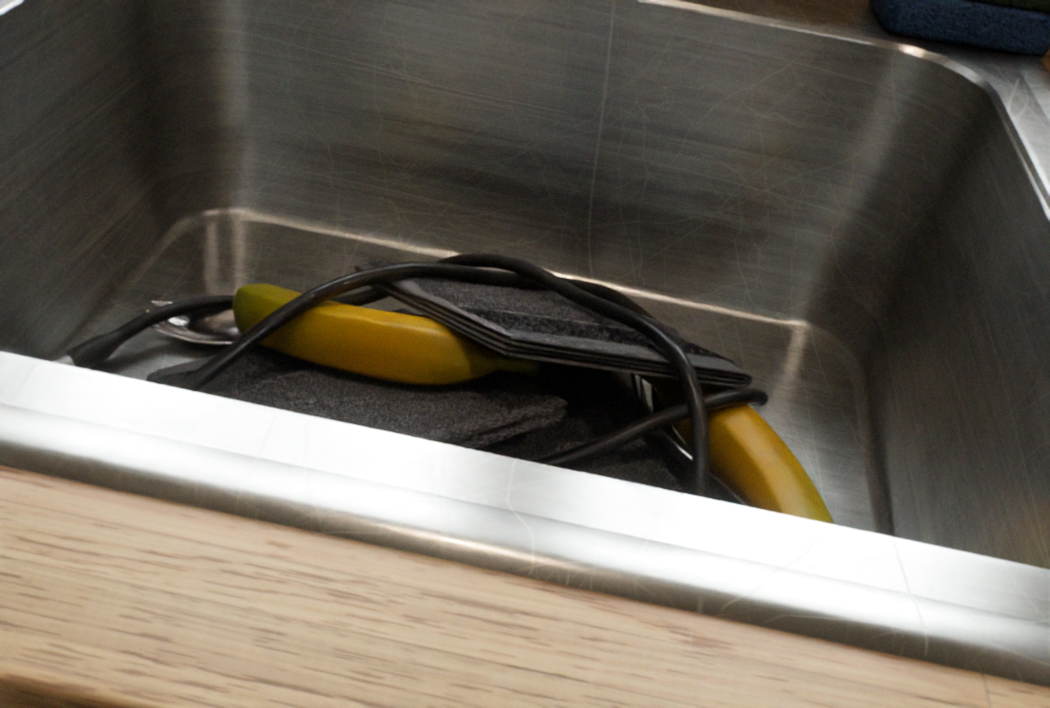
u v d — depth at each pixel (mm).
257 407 290
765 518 283
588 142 653
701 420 498
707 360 540
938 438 514
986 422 466
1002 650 256
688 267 684
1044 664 255
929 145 609
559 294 574
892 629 256
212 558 250
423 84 649
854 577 270
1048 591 276
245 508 261
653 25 615
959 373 509
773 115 630
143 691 220
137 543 250
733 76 622
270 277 652
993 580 276
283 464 273
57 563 243
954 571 277
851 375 654
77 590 238
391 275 542
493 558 259
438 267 558
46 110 522
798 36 607
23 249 520
